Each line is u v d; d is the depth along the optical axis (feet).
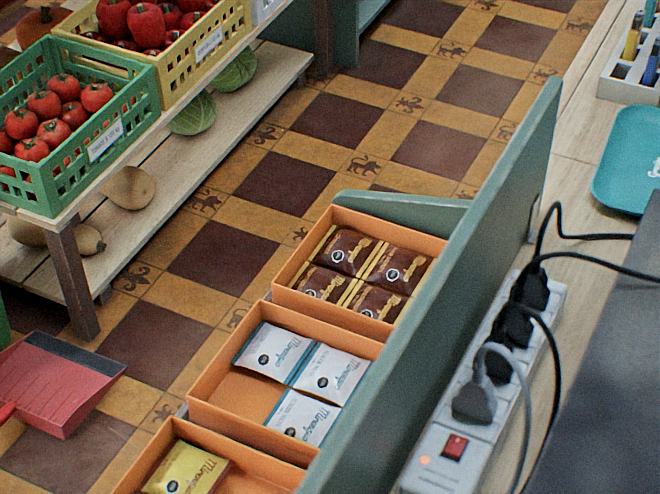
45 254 7.427
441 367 2.705
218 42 7.416
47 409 6.663
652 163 3.557
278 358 3.799
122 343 7.077
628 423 2.362
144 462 3.448
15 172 6.122
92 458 6.404
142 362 6.957
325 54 9.229
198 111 8.126
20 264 7.353
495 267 2.954
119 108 6.532
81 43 6.984
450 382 2.884
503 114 8.961
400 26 9.975
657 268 2.722
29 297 7.389
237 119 8.583
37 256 7.412
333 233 4.304
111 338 7.109
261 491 3.492
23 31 9.015
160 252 7.721
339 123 8.865
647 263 2.735
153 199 7.858
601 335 2.554
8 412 6.451
